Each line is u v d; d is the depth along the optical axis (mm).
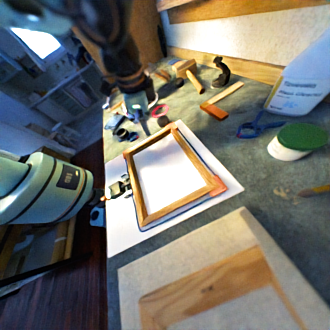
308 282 162
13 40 2413
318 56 200
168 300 193
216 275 187
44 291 1143
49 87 3163
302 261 173
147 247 262
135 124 560
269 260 161
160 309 191
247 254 186
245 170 268
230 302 178
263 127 296
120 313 221
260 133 293
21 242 1158
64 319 956
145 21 776
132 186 338
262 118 321
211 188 253
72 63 2710
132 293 229
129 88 202
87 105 3429
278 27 316
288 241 189
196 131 388
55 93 2941
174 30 761
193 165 315
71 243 1039
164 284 218
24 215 415
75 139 2841
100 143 2263
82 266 1129
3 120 1602
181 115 463
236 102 388
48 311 1034
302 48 296
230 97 411
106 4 107
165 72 708
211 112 386
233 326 166
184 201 260
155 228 272
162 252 246
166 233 262
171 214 274
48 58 2811
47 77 3013
